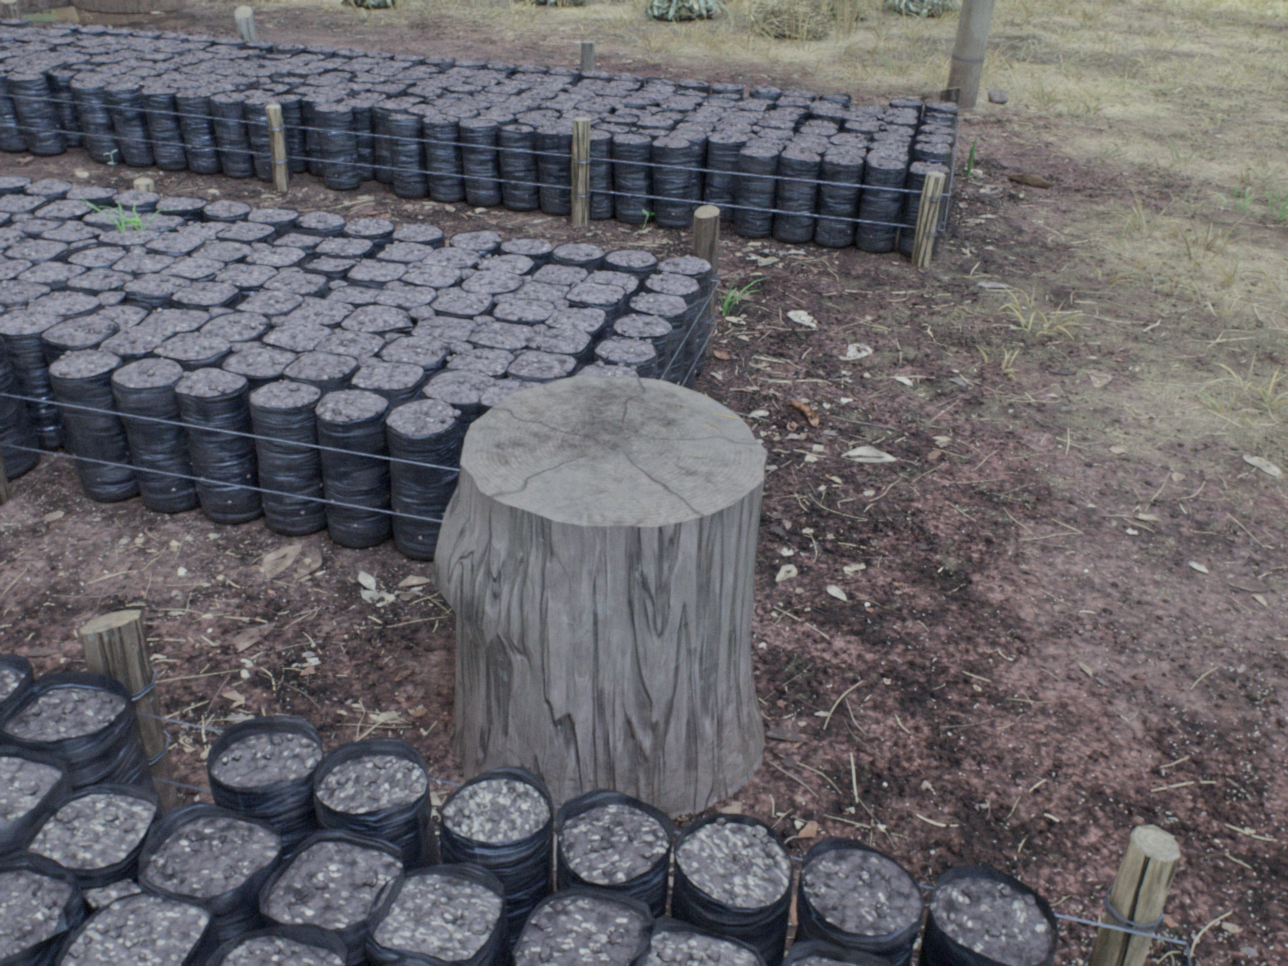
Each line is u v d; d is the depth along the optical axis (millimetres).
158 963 773
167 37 3448
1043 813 1154
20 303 1702
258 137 2818
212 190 2801
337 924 803
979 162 3274
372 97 2925
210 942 798
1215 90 4255
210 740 1197
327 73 3148
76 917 809
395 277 1847
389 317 1699
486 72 3195
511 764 1120
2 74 2983
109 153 2857
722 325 2193
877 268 2496
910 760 1211
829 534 1579
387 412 1452
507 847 858
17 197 2084
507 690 1086
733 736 1152
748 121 2801
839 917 818
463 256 1926
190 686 1269
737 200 2616
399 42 4502
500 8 5289
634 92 3061
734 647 1108
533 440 1097
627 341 1648
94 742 950
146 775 1020
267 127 2808
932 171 2479
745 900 826
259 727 967
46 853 856
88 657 1012
